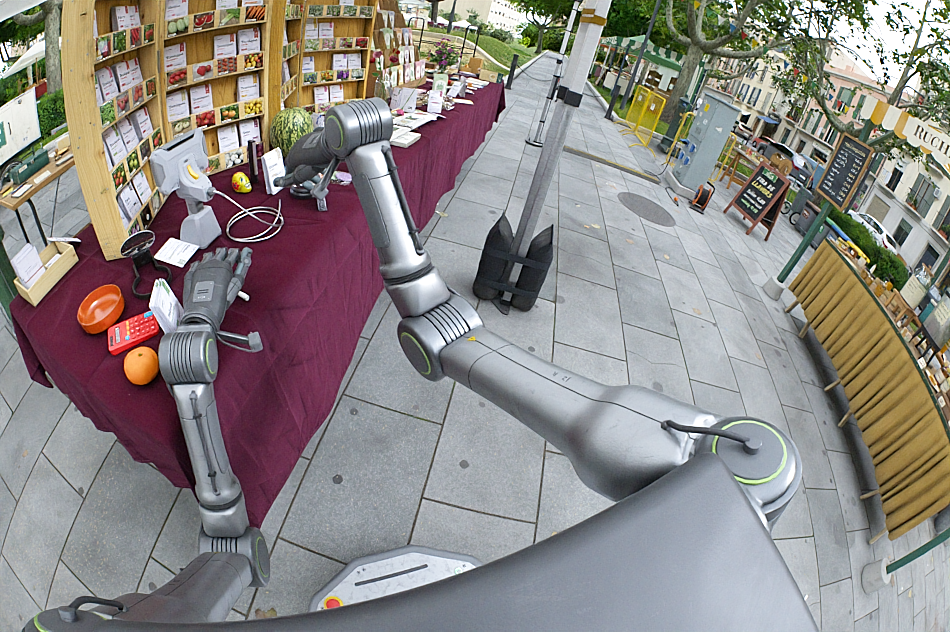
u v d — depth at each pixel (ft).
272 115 3.558
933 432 2.874
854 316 5.852
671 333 6.758
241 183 2.884
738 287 9.041
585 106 24.883
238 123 3.187
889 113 4.028
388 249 1.611
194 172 2.017
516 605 0.390
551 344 5.864
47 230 4.936
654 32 69.308
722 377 6.173
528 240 5.362
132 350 1.452
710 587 0.422
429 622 0.356
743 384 6.162
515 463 4.298
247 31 2.490
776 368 6.799
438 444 4.282
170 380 1.250
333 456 3.864
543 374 1.347
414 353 1.720
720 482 0.573
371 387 4.639
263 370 2.229
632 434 0.985
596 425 1.062
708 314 7.594
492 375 1.417
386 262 1.666
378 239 1.624
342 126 1.322
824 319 6.932
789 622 0.353
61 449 2.498
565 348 5.864
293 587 2.718
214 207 2.729
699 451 0.849
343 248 3.103
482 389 1.469
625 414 1.056
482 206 8.681
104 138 1.586
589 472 1.046
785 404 6.008
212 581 0.910
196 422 1.285
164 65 2.026
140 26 1.374
